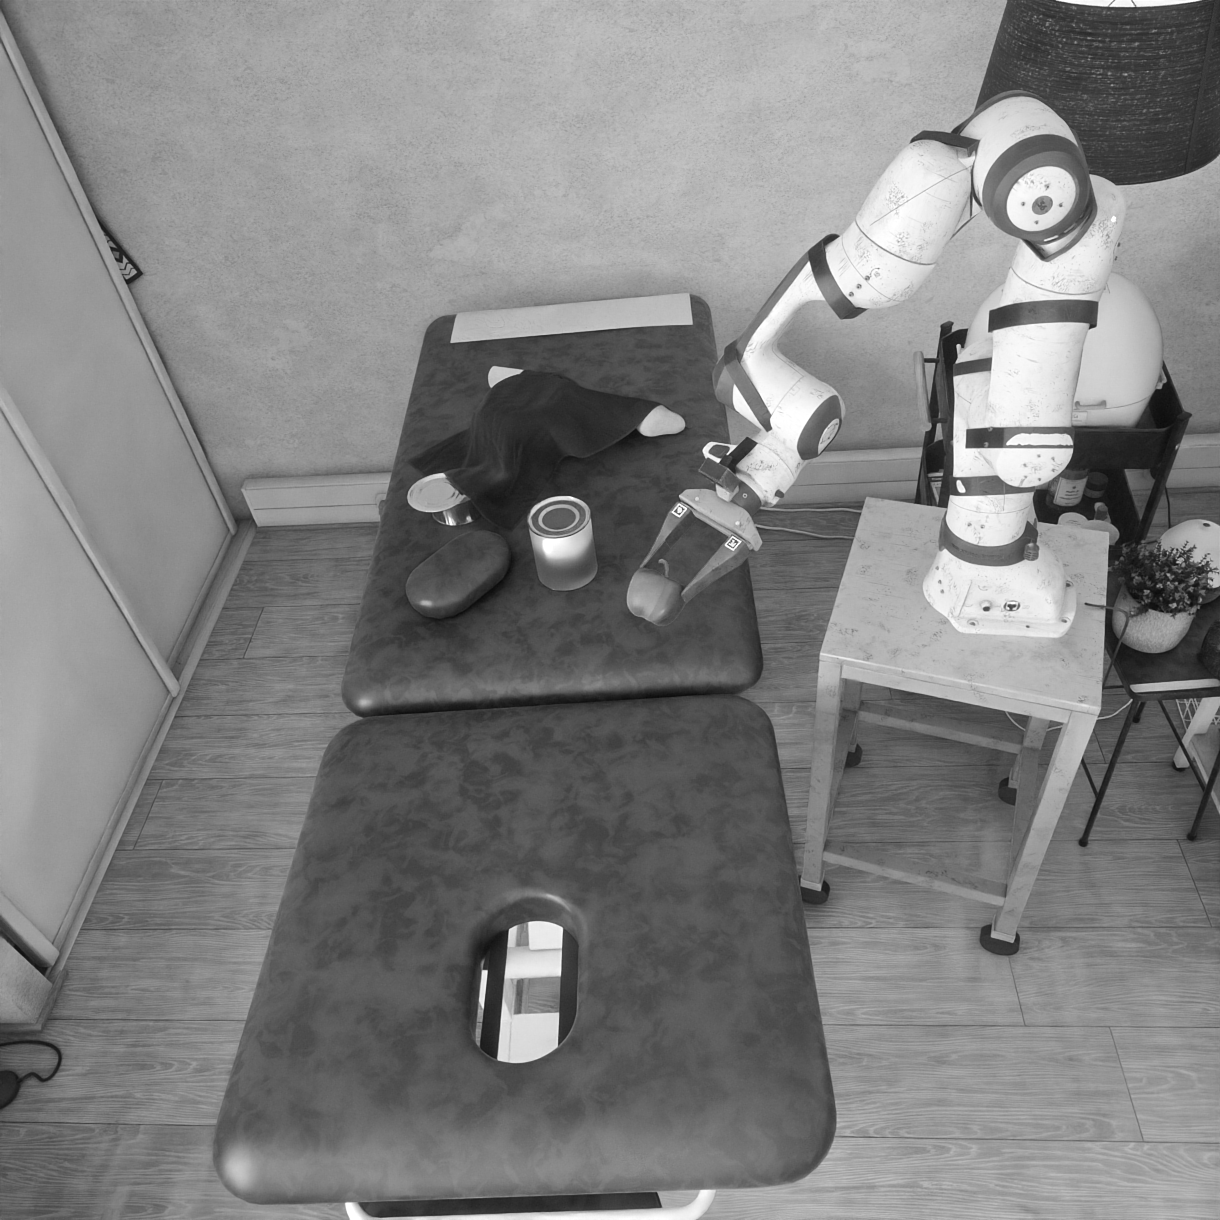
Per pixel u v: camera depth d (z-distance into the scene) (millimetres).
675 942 1197
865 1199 1674
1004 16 1827
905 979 1925
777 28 2097
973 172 1133
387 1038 1140
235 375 2750
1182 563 1698
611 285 2516
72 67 2214
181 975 2069
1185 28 1643
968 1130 1732
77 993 2062
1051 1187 1661
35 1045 1993
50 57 2201
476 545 1706
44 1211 1778
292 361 2711
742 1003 1134
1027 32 1753
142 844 2304
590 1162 1041
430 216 2413
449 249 2469
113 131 2306
